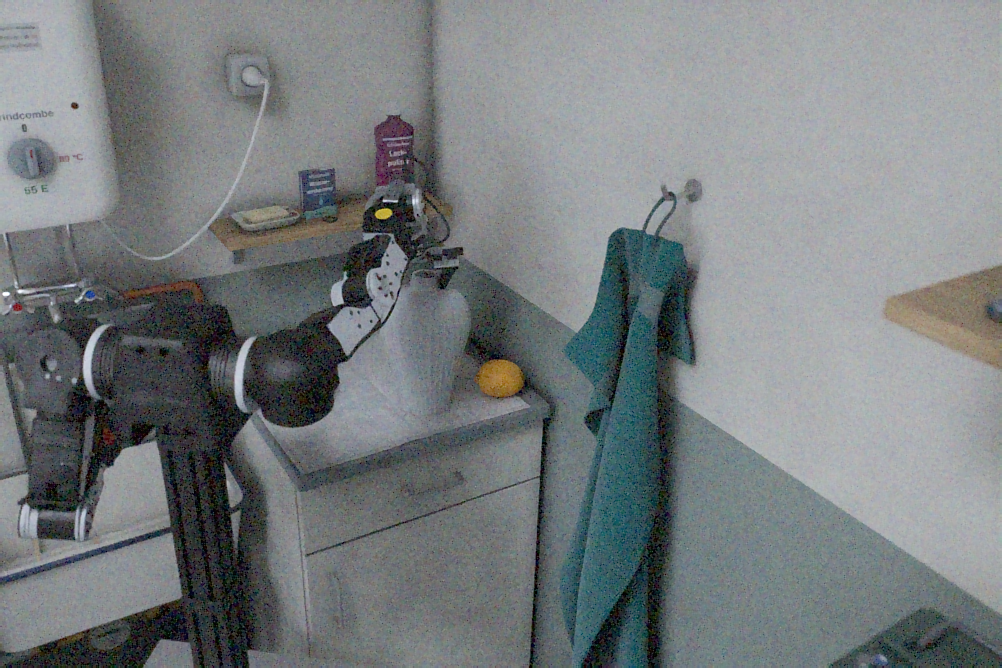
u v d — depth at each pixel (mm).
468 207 1920
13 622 1558
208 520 1252
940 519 1078
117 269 1745
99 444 1302
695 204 1327
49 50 1357
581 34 1474
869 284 1096
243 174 1803
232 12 1675
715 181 1283
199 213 1787
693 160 1312
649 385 1358
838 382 1167
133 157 1682
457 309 1626
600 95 1464
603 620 1506
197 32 1657
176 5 1621
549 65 1567
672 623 1593
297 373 1111
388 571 1734
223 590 1316
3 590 1514
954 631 986
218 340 1155
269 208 1797
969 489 1036
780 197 1187
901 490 1117
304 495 1562
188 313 1170
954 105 958
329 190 1828
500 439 1756
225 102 1731
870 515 1167
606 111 1459
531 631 2076
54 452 1182
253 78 1648
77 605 1611
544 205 1670
